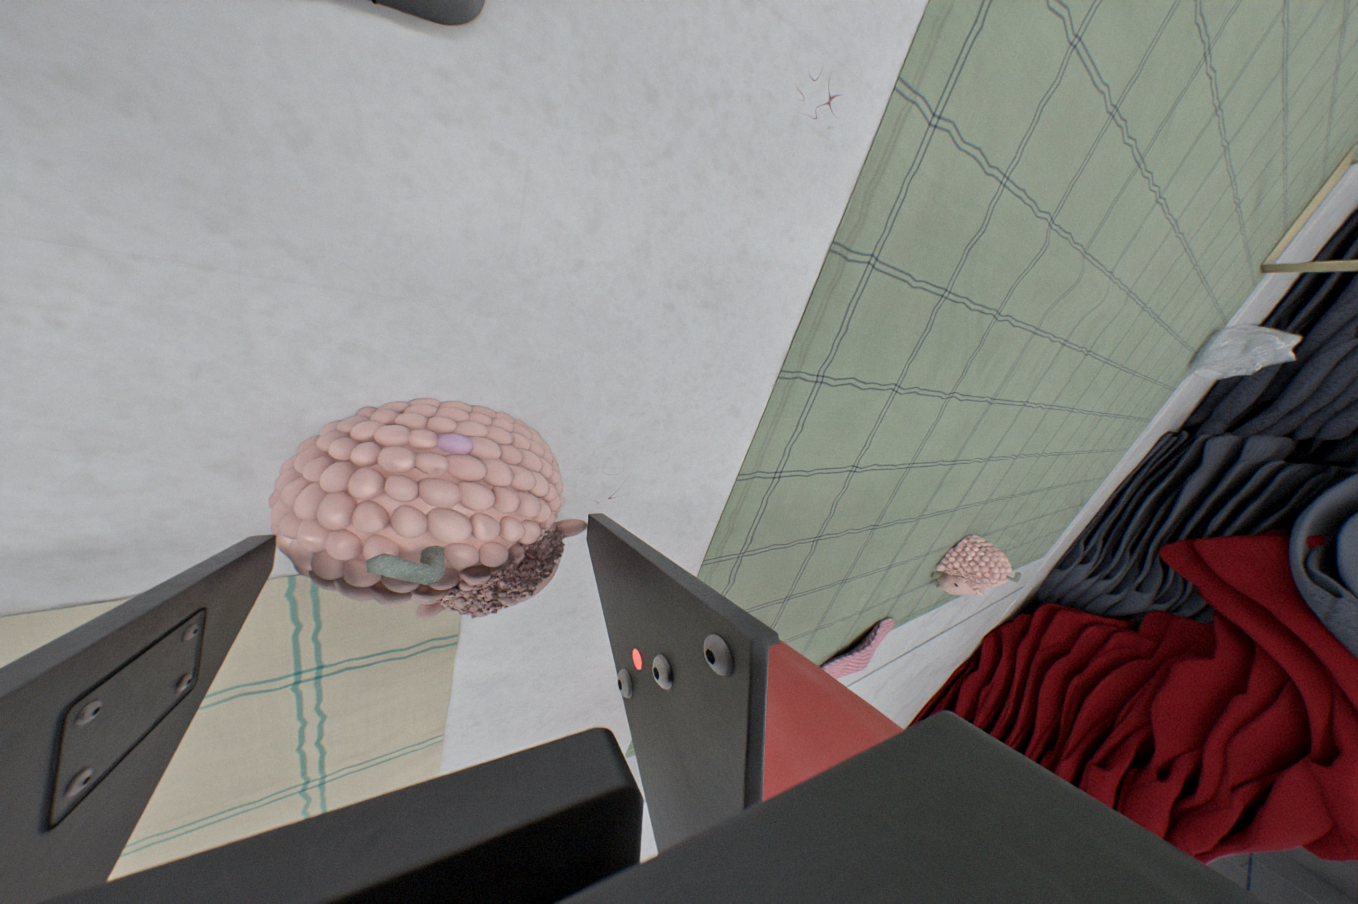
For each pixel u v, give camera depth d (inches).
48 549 3.11
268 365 3.25
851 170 5.15
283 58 2.60
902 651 19.16
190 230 2.74
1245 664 22.69
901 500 10.73
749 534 7.84
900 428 8.87
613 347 4.66
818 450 7.68
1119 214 9.33
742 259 4.97
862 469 8.88
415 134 3.06
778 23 3.94
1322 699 20.25
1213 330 20.24
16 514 2.94
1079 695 27.15
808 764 6.05
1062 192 7.73
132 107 2.41
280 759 4.96
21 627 3.22
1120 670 26.07
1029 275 8.44
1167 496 29.02
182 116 2.51
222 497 3.50
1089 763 25.50
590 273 4.15
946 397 9.28
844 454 8.21
